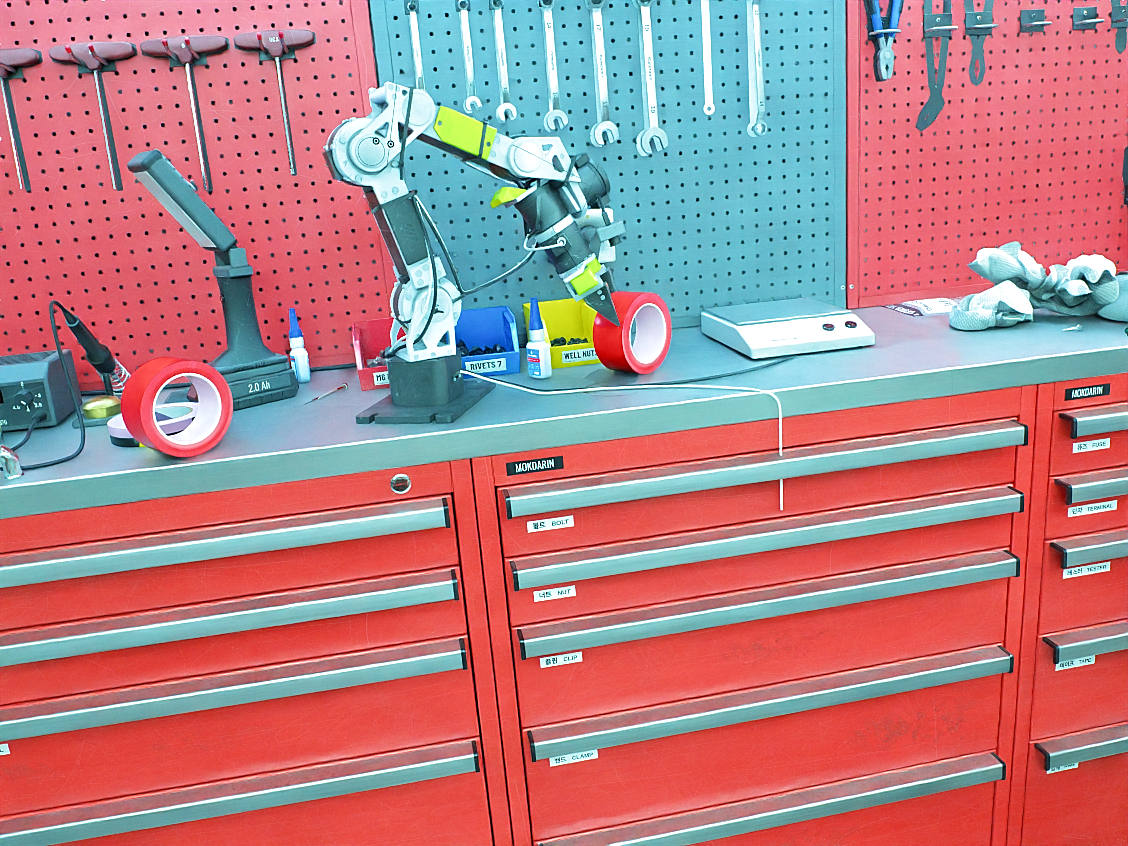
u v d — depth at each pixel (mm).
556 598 1194
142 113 1372
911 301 1630
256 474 1079
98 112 1361
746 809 1319
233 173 1416
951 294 1689
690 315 1609
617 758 1273
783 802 1326
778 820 1312
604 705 1247
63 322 1425
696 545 1178
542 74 1463
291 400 1321
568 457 1149
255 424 1207
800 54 1529
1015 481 1280
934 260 1665
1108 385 1266
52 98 1345
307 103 1411
